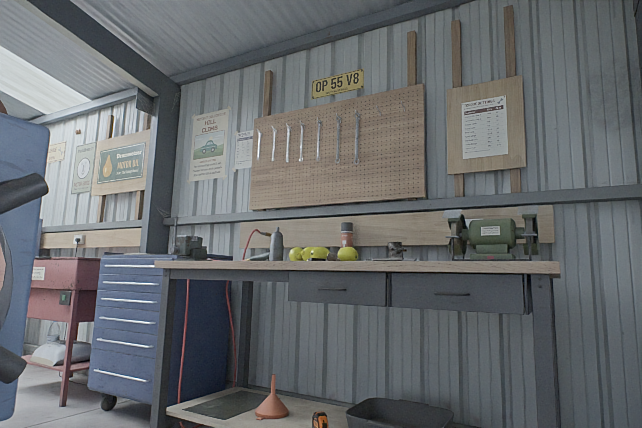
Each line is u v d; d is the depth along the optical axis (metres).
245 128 2.971
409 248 2.254
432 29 2.372
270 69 2.934
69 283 2.746
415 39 2.351
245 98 3.013
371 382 2.251
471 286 1.345
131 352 2.370
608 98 1.897
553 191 1.891
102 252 3.582
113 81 3.595
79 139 4.014
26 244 0.483
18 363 0.417
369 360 2.276
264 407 1.969
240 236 2.744
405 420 1.894
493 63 2.199
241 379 2.498
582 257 1.859
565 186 1.932
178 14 2.750
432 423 1.837
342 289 1.537
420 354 2.147
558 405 1.703
